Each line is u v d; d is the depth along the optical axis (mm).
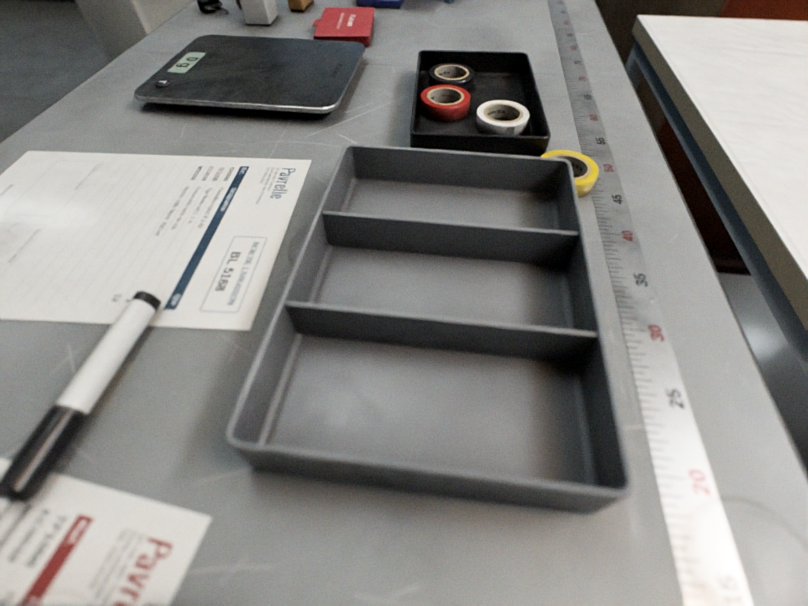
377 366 259
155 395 251
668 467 225
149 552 200
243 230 342
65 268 316
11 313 289
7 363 265
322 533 205
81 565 197
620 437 195
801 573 195
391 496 216
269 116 460
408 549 201
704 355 269
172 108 471
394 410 241
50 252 326
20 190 376
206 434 236
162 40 594
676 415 243
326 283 302
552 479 217
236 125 448
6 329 282
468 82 476
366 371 257
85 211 357
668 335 279
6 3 3447
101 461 227
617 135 435
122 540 203
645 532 206
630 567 197
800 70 625
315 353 265
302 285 276
